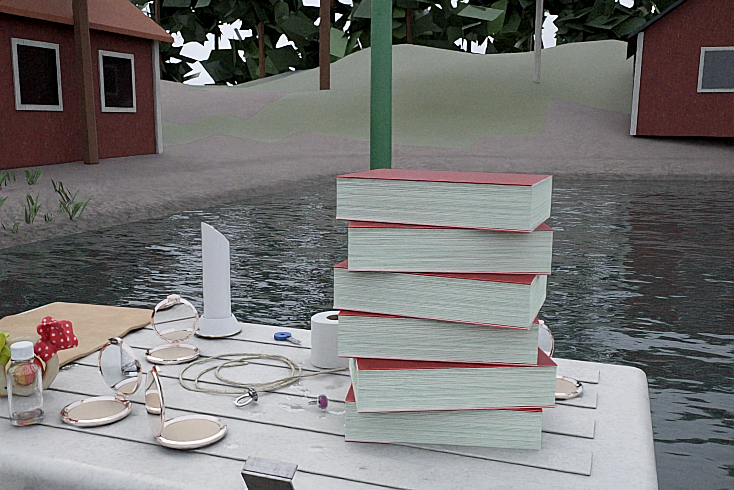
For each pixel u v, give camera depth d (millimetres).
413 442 737
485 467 692
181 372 921
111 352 820
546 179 745
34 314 1173
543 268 704
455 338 715
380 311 723
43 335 845
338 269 733
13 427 769
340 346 729
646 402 872
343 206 739
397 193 715
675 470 2828
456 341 715
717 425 3254
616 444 746
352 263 707
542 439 755
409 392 707
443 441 734
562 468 686
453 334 714
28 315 1163
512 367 712
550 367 716
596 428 784
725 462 2901
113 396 829
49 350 850
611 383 919
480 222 688
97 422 762
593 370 958
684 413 3383
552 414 812
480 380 712
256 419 788
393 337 722
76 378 905
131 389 816
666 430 3193
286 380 898
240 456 702
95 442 735
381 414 736
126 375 816
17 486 701
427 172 800
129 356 809
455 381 709
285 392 868
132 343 1047
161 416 693
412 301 711
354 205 734
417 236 702
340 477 667
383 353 725
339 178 735
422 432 735
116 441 738
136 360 805
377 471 676
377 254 705
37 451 715
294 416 798
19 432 757
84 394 859
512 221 677
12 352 758
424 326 716
